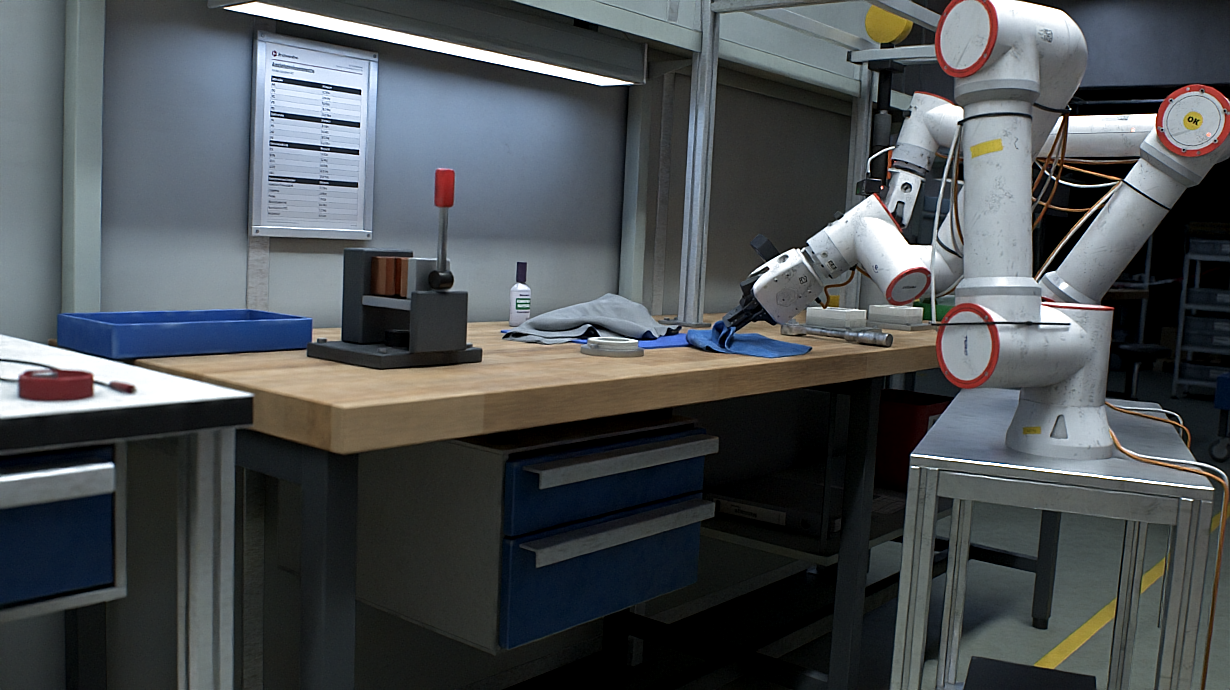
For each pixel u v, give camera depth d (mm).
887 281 1726
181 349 1430
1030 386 1535
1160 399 8700
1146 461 1520
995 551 3238
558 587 1523
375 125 1952
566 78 2339
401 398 1185
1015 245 1479
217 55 1718
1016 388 8956
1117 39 9447
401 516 1577
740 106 2853
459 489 1496
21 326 1529
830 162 3244
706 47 2299
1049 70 1516
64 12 1528
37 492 880
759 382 1721
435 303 1444
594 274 2475
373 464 1612
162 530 1728
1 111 1477
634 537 1589
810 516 2472
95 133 1534
